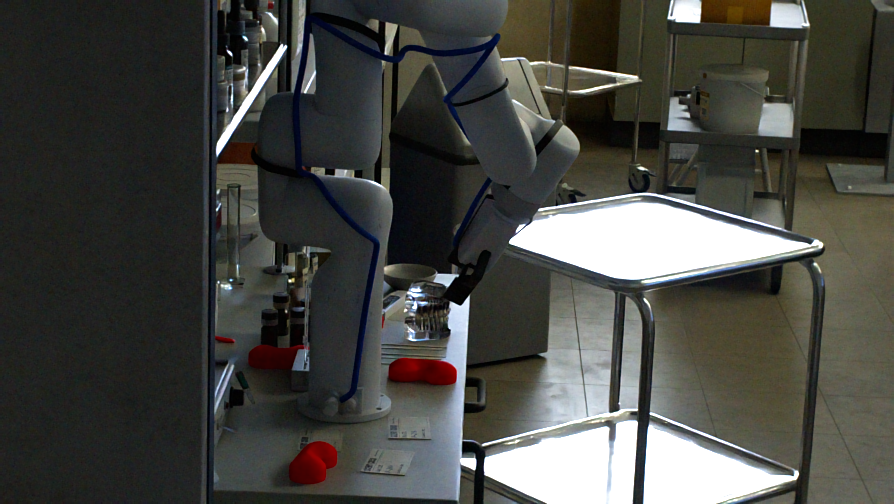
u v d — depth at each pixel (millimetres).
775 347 6260
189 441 1273
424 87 5834
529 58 9524
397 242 6050
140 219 1237
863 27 8822
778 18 6953
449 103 2842
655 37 8847
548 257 3600
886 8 8255
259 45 3154
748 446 5400
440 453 2646
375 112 2662
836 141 9033
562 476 3853
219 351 3022
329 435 2692
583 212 3961
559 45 9507
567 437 4061
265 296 3310
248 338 3089
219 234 2717
